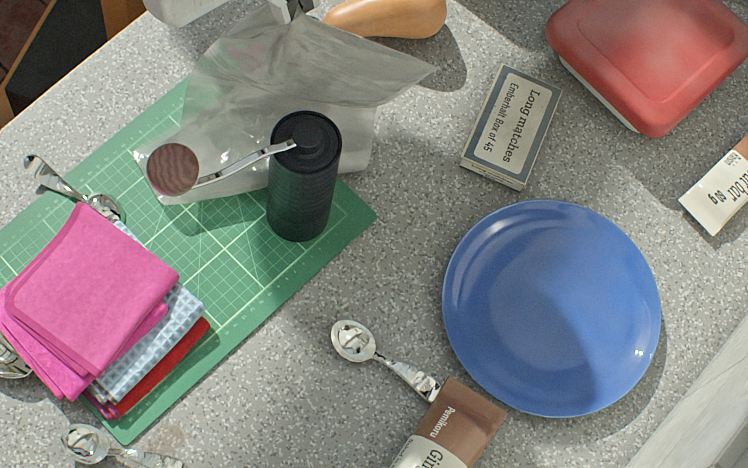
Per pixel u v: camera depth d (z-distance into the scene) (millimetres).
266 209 960
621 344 945
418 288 952
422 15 998
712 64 1007
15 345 867
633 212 1006
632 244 971
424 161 1000
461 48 1051
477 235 959
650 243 996
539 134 1003
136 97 989
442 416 856
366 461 889
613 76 986
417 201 984
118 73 997
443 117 1020
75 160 958
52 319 866
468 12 1069
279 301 929
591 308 958
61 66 1728
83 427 860
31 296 876
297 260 945
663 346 959
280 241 950
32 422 865
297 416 896
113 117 979
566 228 979
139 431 871
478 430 855
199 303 892
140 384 876
